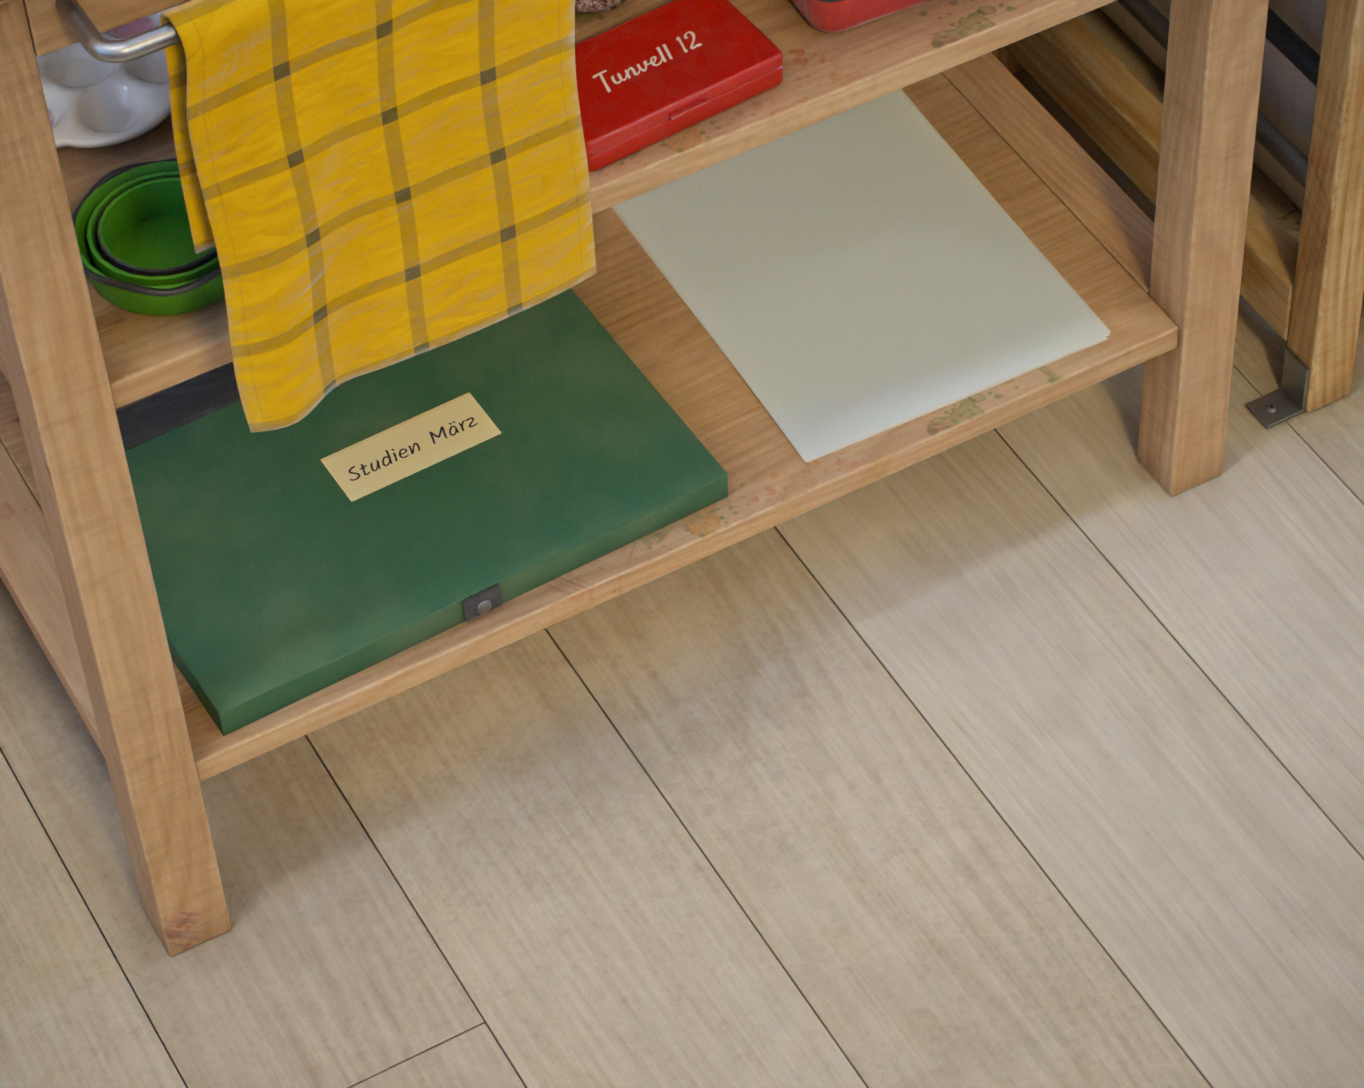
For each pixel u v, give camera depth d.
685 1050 2.074
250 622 2.075
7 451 2.202
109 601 1.906
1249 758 2.196
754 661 2.263
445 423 2.172
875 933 2.122
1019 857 2.154
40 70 1.948
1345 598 2.277
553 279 1.836
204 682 2.047
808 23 1.973
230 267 1.715
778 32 1.969
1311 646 2.252
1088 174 2.323
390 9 1.657
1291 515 2.324
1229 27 2.056
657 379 2.218
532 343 2.214
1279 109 2.468
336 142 1.699
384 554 2.105
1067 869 2.147
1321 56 2.186
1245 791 2.180
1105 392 2.403
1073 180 2.320
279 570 2.100
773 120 1.926
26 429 1.835
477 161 1.753
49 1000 2.115
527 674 2.263
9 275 1.725
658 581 2.309
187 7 1.615
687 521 2.140
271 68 1.647
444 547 2.107
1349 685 2.230
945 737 2.216
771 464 2.167
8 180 1.687
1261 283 2.367
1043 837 2.163
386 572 2.096
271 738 2.053
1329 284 2.297
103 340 1.833
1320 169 2.240
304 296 1.747
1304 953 2.101
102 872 2.175
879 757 2.208
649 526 2.130
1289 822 2.163
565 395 2.184
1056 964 2.103
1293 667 2.242
